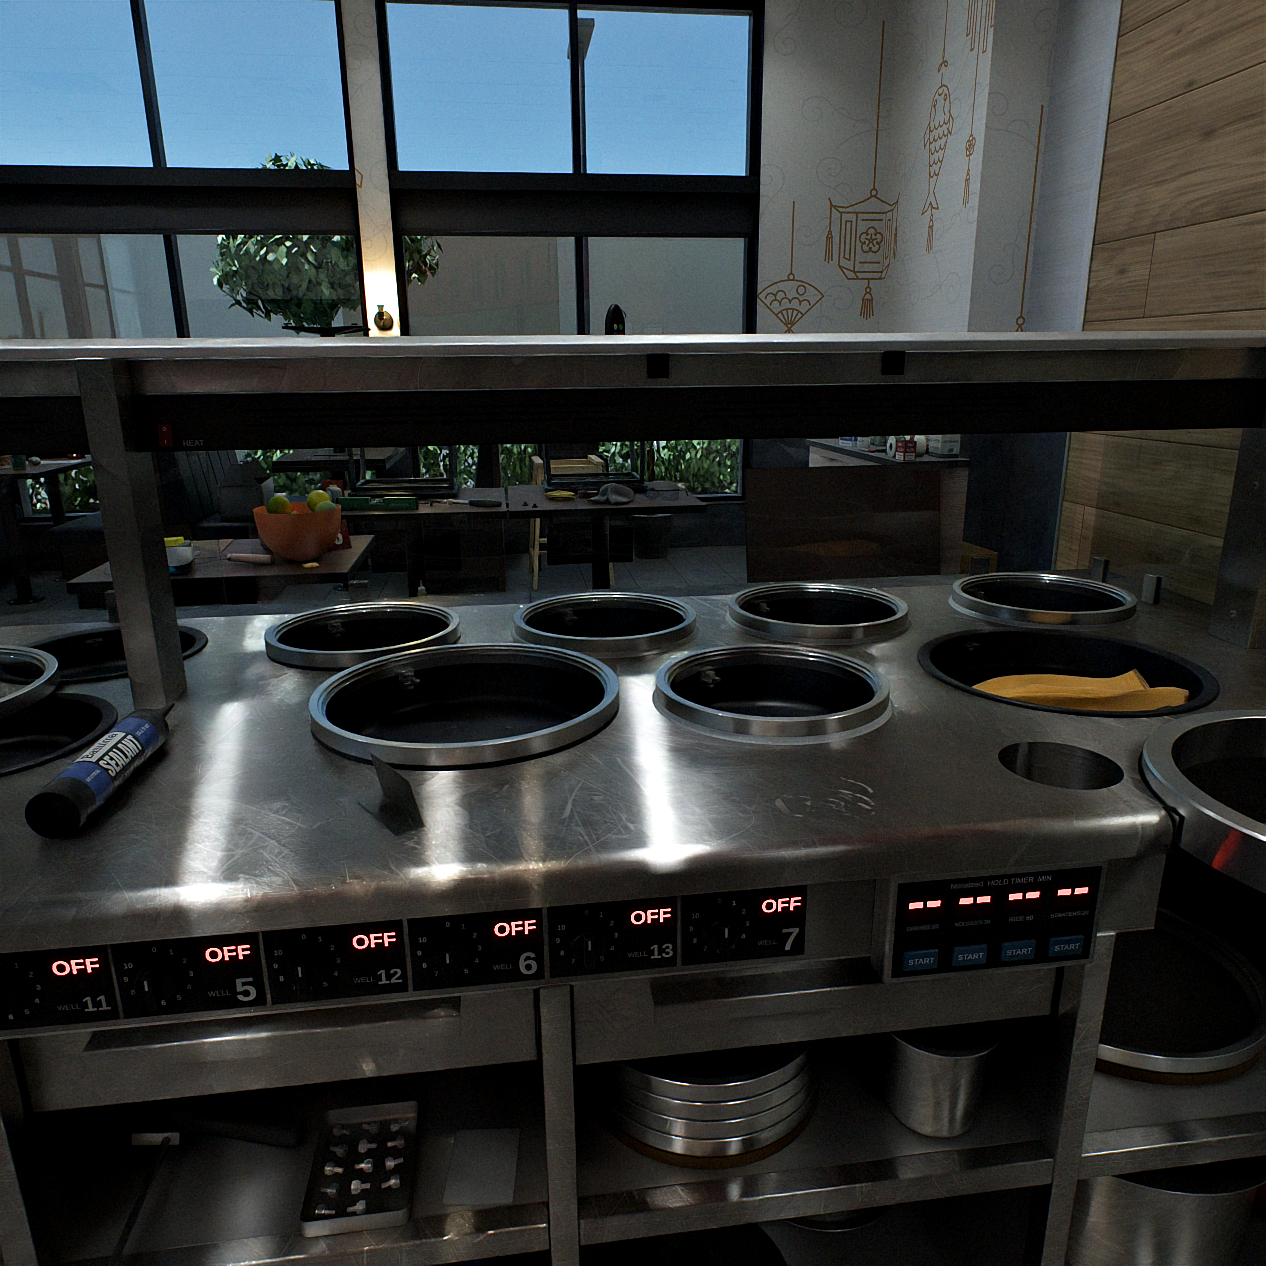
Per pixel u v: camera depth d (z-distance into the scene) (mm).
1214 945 1344
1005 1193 1164
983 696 1188
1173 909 1491
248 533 5147
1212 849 841
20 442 1116
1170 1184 1134
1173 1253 1180
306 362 1138
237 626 1558
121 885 779
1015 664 1473
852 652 1381
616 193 6024
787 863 834
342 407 1154
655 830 861
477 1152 1043
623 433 1209
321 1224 941
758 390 1218
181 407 1129
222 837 857
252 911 776
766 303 6296
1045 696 1247
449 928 844
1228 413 1316
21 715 1219
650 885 820
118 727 995
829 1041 1210
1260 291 1497
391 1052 916
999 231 5085
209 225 5760
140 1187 1006
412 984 859
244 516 5175
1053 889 882
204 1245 938
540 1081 1148
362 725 1244
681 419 1215
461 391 1168
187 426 1136
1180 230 1665
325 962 832
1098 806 897
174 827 877
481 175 5836
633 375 1195
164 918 767
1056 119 4874
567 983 881
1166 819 883
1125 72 1789
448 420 1193
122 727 994
